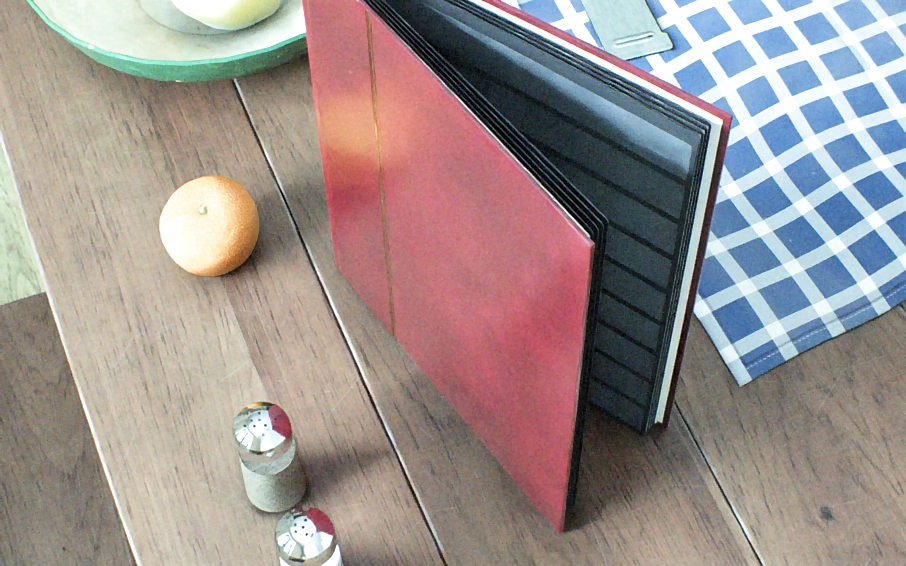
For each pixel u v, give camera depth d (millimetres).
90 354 1029
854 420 998
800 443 990
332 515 969
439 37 810
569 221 710
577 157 814
